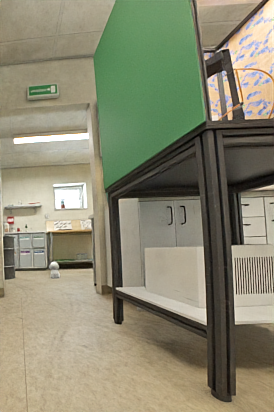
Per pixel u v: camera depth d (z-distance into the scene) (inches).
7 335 42.67
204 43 70.68
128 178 38.27
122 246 62.41
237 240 43.57
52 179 186.36
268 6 35.81
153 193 45.59
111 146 43.63
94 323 47.13
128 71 35.10
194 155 24.77
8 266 125.56
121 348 34.60
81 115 114.73
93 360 31.39
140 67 31.69
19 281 116.09
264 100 38.13
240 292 27.51
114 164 42.83
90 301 66.79
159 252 36.25
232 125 21.14
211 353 22.19
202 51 21.60
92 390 24.54
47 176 186.90
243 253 27.61
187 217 51.07
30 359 32.72
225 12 60.10
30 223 187.51
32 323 49.20
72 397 23.54
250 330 37.75
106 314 52.99
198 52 21.64
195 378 25.24
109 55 41.39
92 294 76.62
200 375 25.74
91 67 77.06
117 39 37.78
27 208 188.12
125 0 34.04
